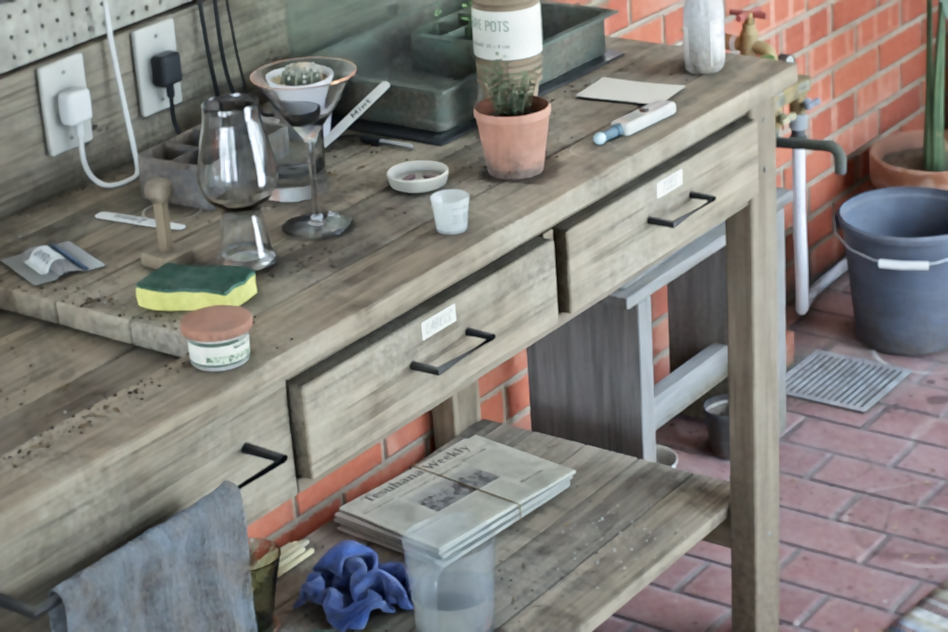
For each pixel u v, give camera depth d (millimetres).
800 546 3516
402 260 2373
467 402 3447
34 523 1926
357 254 2398
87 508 2022
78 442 2014
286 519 3211
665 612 3358
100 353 2272
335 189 2592
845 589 3382
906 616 3279
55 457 1988
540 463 3268
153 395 2098
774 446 3146
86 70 2647
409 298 2320
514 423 3661
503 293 2483
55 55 2618
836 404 3965
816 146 3900
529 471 3247
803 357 4169
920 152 4502
